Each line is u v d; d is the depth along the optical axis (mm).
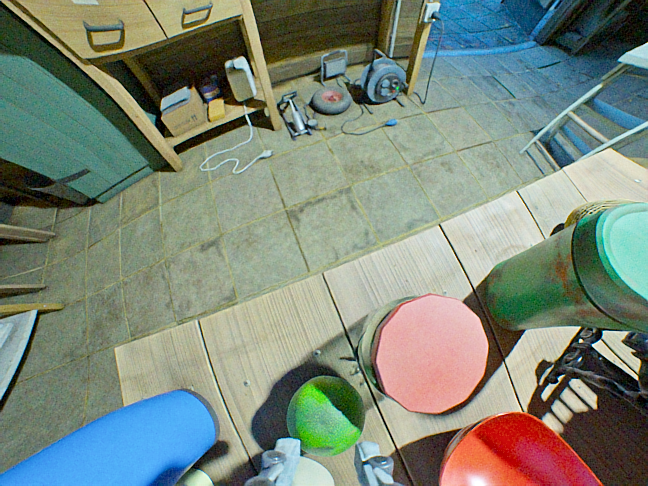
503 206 274
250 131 1374
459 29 1930
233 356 226
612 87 1547
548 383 198
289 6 1017
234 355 226
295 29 1169
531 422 143
